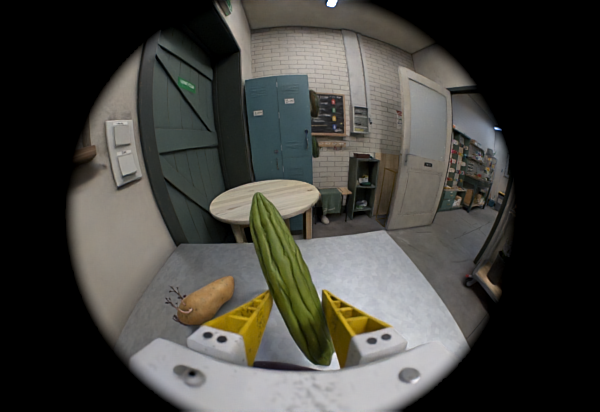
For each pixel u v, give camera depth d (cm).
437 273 91.1
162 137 47.8
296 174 140.8
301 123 118.0
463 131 141.8
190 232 76.3
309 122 117.7
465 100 102.6
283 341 14.7
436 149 113.8
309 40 103.6
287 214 70.5
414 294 17.2
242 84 97.7
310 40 103.5
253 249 33.2
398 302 17.0
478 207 189.3
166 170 54.2
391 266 24.2
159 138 45.9
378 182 192.7
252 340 5.3
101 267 10.3
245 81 95.2
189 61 46.7
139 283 19.1
